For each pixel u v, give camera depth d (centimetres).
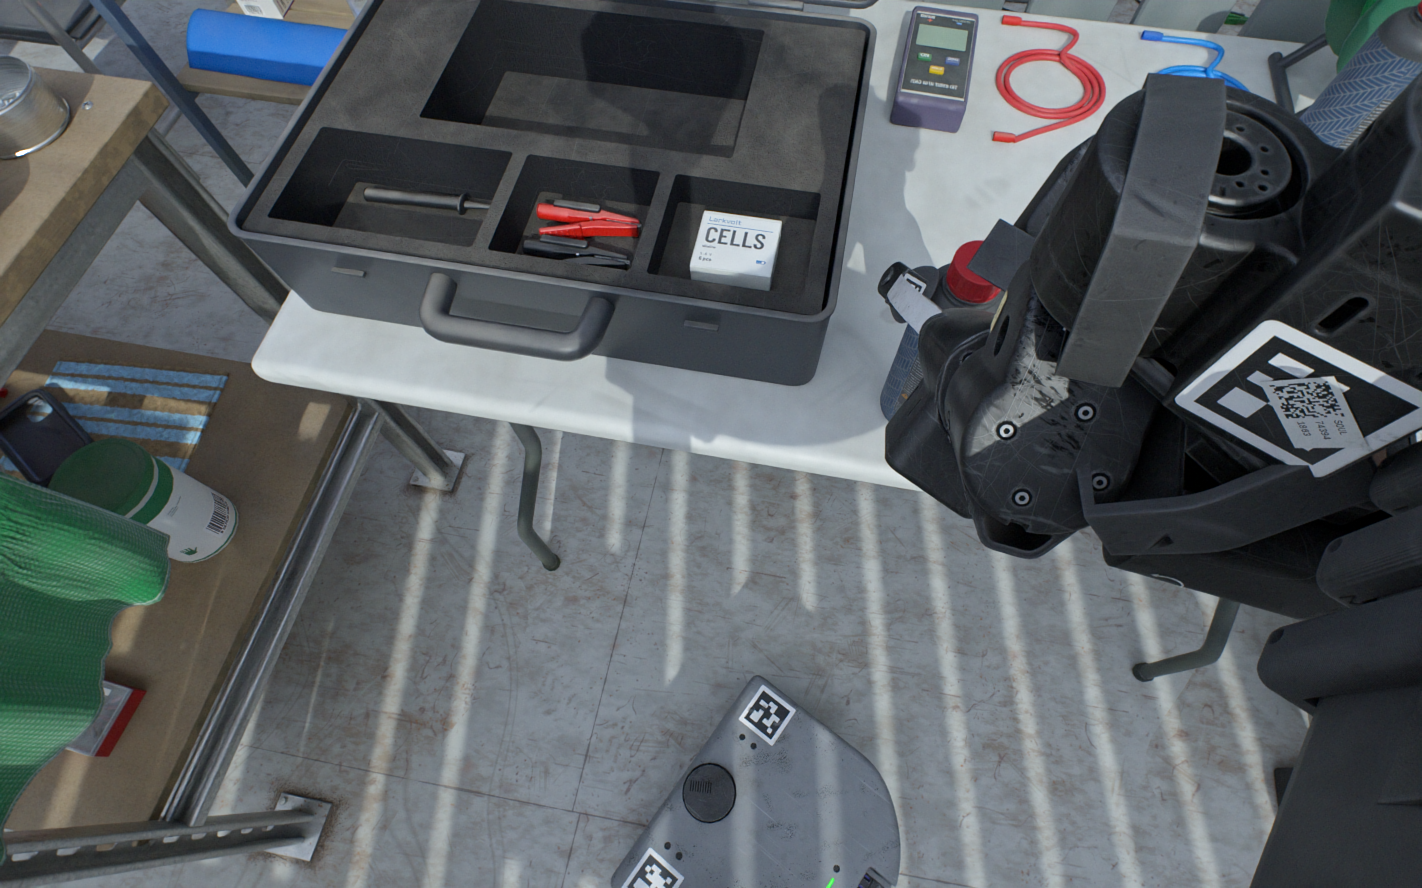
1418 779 8.8
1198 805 110.5
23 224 56.2
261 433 106.2
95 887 106.9
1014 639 121.7
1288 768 109.3
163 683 90.8
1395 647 9.8
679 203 58.0
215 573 97.0
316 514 104.5
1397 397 11.7
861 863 93.7
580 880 106.8
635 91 70.4
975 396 18.9
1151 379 15.6
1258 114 13.7
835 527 130.6
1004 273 24.7
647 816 110.5
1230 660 119.9
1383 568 11.6
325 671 120.3
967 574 126.6
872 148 70.1
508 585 126.4
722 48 65.1
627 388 58.5
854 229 65.6
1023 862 107.4
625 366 59.4
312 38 137.1
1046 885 106.1
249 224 53.5
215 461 104.3
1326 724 11.0
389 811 111.0
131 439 105.5
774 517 131.6
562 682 119.2
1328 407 12.6
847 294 62.4
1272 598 16.7
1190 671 119.2
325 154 58.9
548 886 106.5
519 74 71.6
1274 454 14.1
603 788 112.2
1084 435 17.7
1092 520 16.6
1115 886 106.0
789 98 59.0
